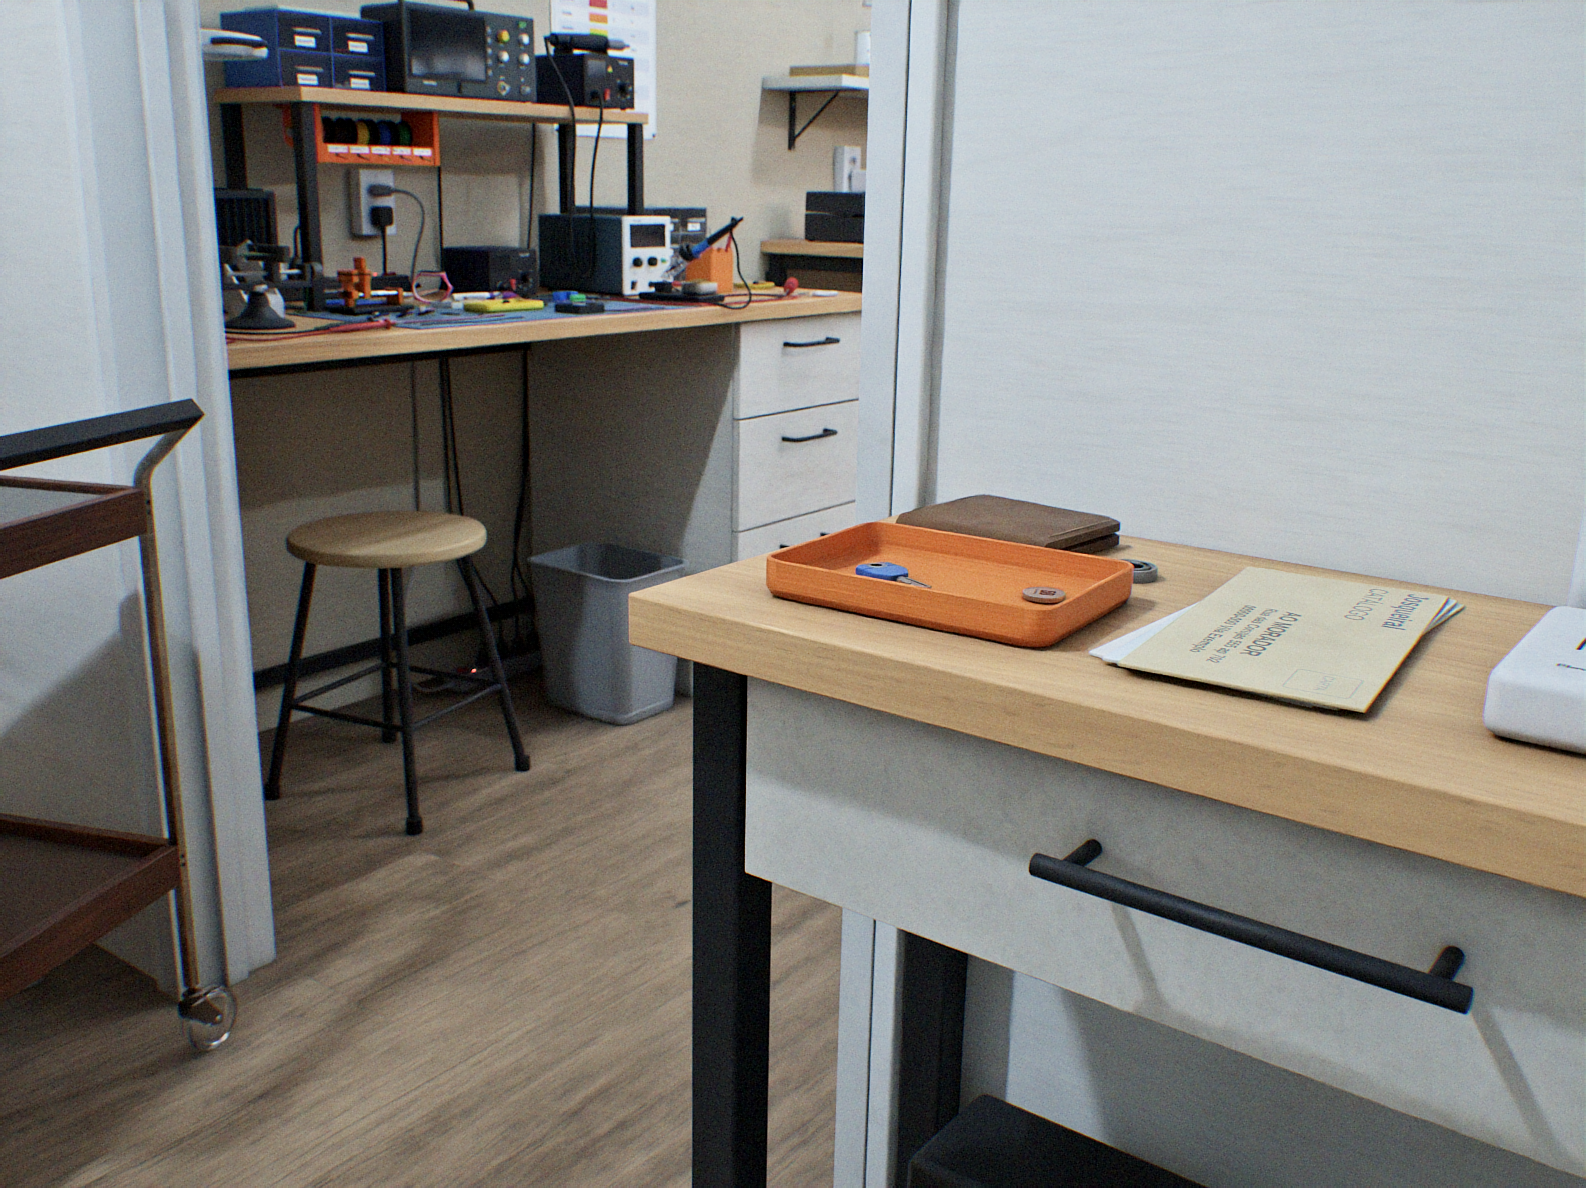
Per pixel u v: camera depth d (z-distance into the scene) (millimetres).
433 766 2636
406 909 2120
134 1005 1861
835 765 778
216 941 1893
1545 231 785
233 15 2398
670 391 2894
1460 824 559
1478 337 815
